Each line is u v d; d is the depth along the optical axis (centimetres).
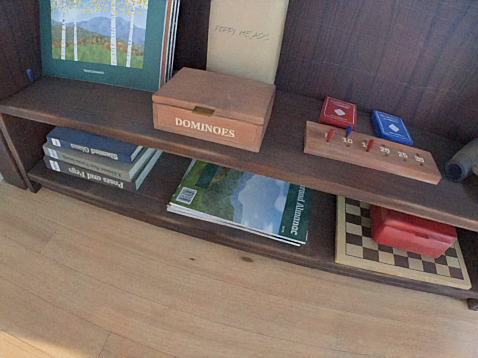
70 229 58.7
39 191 65.0
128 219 63.0
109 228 60.6
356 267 52.2
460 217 38.0
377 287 57.0
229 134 41.9
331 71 54.1
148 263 55.9
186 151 42.9
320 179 40.4
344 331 49.5
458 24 41.1
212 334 47.2
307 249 54.3
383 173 43.2
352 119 50.5
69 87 52.6
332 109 52.3
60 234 57.3
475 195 42.3
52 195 64.8
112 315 47.0
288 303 53.1
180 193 58.4
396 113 55.9
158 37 48.0
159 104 41.5
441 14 41.0
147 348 43.8
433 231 49.0
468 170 42.3
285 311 51.8
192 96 41.2
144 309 48.9
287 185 63.7
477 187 44.1
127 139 44.2
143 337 45.1
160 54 49.5
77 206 63.6
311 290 55.5
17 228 56.3
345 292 55.7
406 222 49.9
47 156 59.8
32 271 49.9
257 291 54.4
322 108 52.8
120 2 46.0
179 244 60.1
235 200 58.8
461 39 42.4
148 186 61.5
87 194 57.8
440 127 54.6
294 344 47.2
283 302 53.2
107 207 63.1
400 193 40.2
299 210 58.7
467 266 54.0
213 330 47.8
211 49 48.8
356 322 50.9
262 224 55.1
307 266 58.9
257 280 56.1
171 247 59.3
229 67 49.8
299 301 53.6
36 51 52.6
